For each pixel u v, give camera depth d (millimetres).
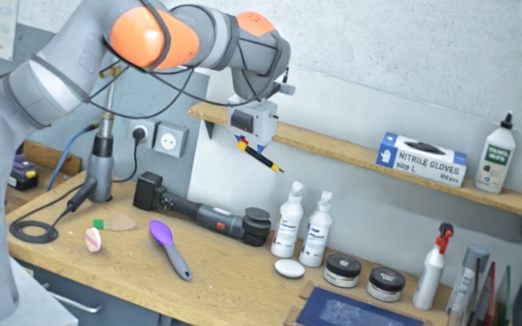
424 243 2192
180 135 2307
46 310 1683
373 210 2211
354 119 2152
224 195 2342
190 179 2396
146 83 2349
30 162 2347
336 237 2269
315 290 2004
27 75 1477
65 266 1890
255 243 2177
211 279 1967
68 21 1518
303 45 2168
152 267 1960
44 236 1988
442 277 2204
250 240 2175
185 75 2302
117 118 2414
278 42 1770
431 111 2080
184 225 2227
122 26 1466
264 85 1862
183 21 1546
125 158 2445
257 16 1820
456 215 2140
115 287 1861
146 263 1973
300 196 2123
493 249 2134
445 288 2187
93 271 1879
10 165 1513
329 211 2253
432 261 1997
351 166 2194
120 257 1973
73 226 2075
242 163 2294
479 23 2004
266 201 2305
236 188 2323
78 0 2340
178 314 1827
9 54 2463
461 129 2069
